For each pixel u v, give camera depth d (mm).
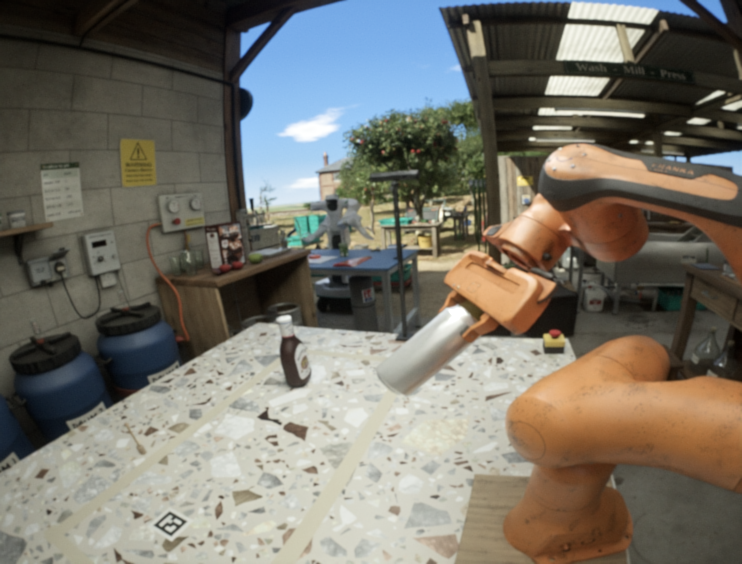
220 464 628
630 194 270
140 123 1509
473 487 537
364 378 1035
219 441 712
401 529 462
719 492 787
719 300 1273
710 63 2402
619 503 358
